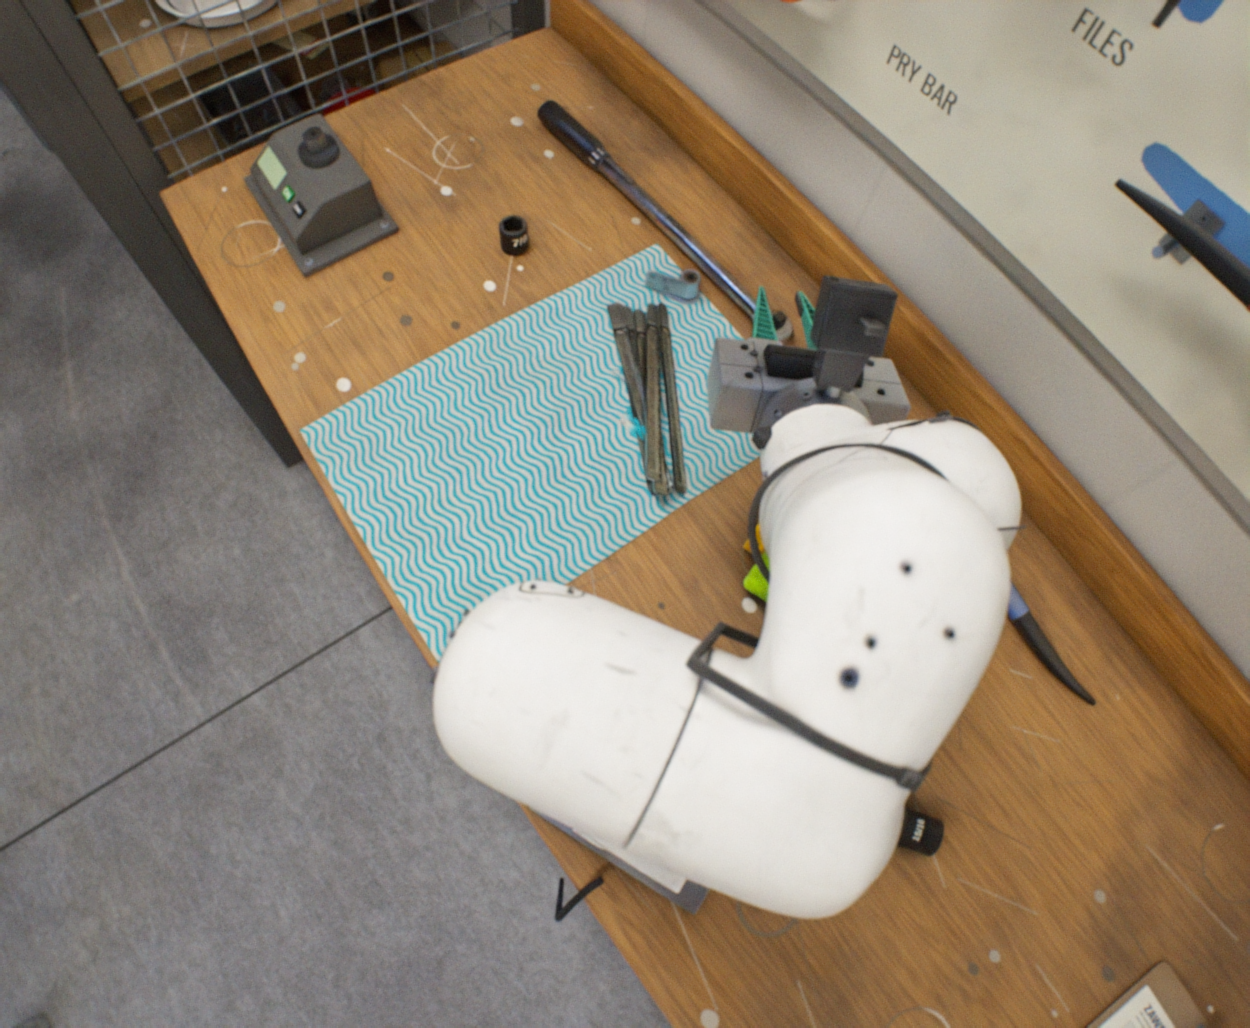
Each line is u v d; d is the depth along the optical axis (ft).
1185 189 1.613
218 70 4.836
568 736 0.781
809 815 0.747
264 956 4.512
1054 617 2.552
